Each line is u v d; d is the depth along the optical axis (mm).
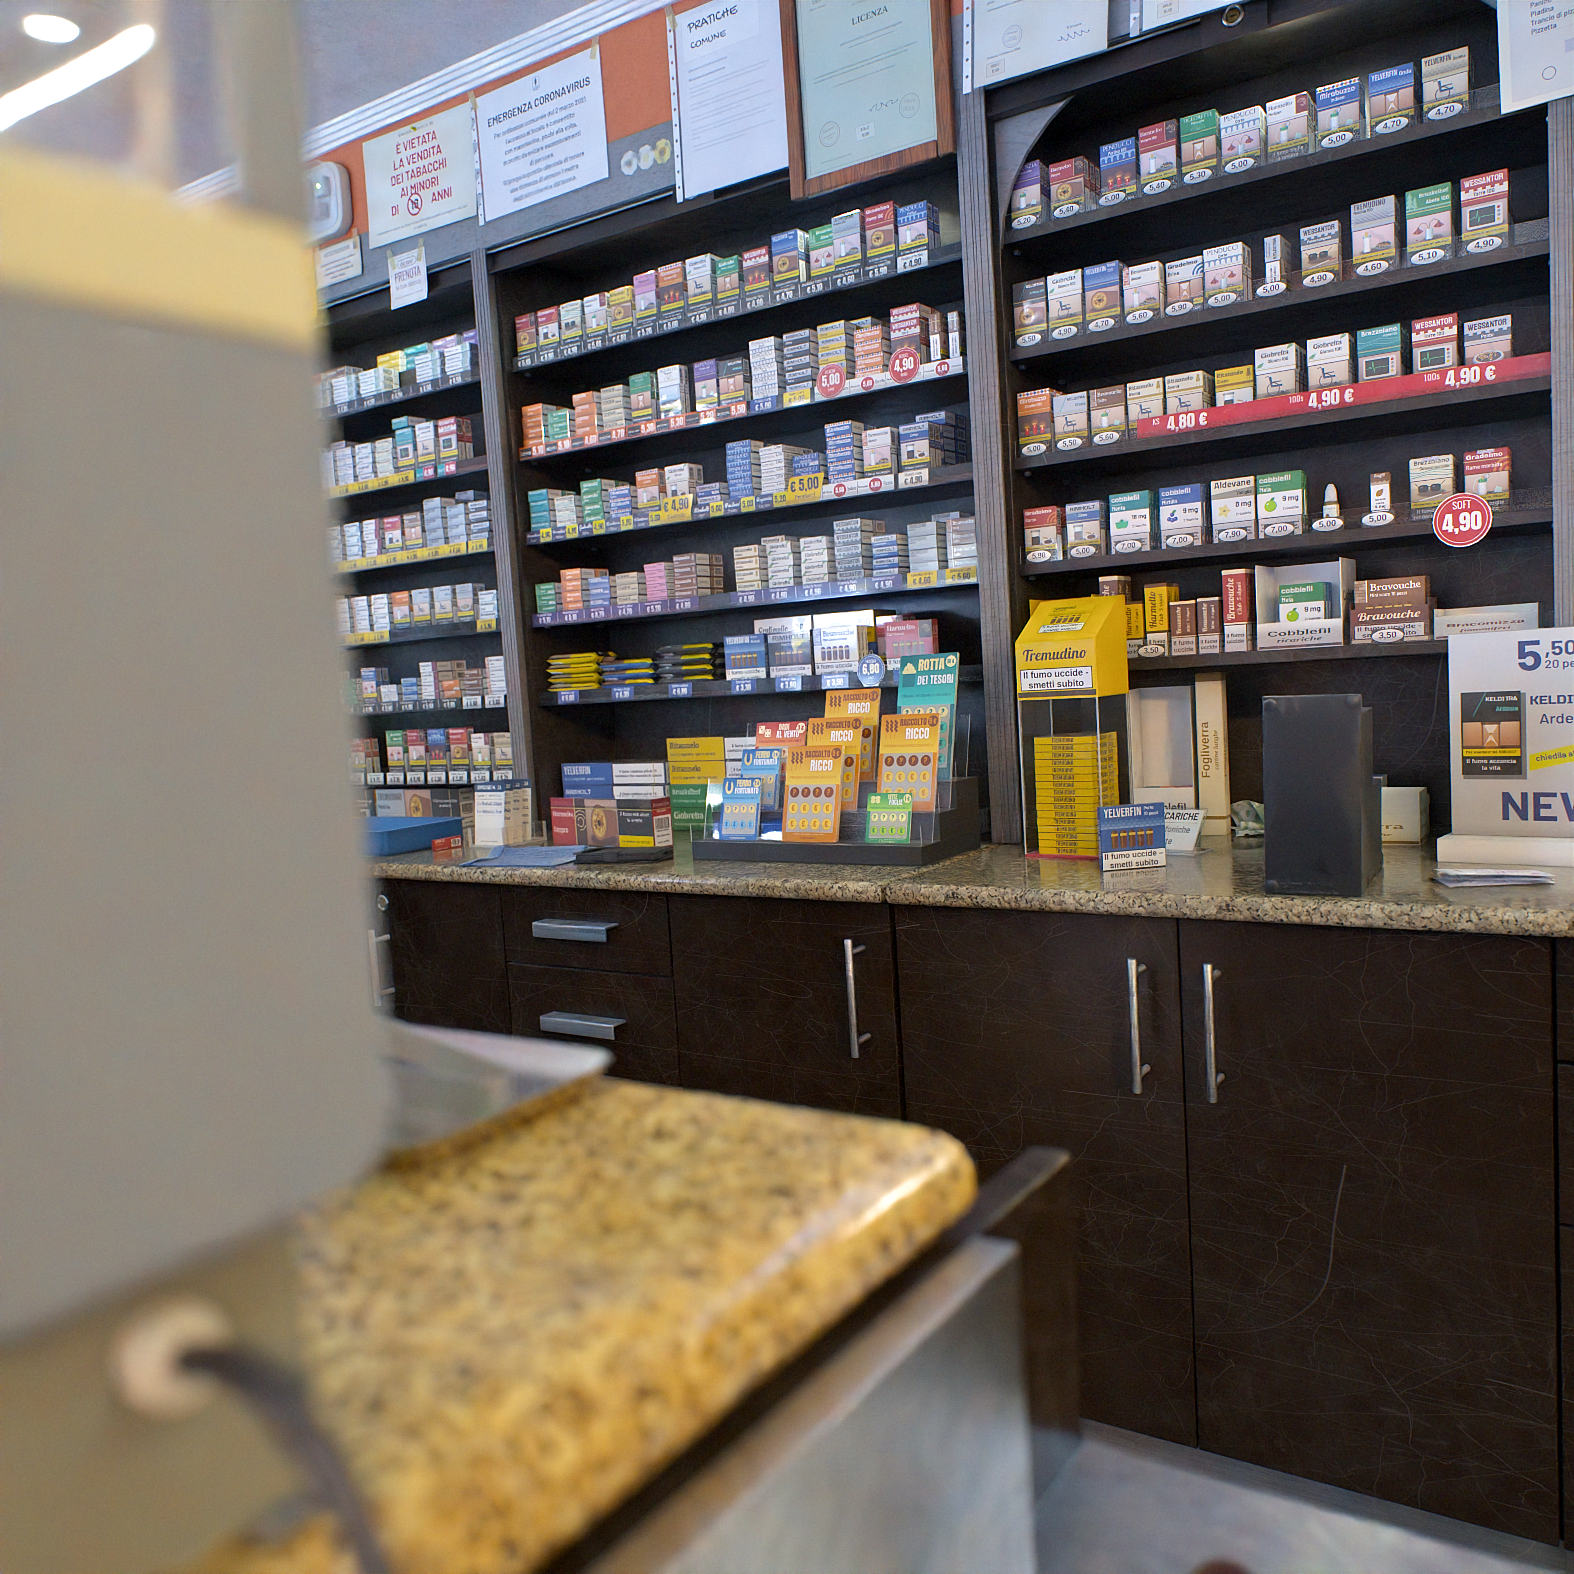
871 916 1880
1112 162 2031
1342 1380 1584
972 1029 1811
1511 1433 1486
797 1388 366
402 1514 266
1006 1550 438
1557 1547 1528
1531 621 1769
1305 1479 1683
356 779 223
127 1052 190
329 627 218
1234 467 2178
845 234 2272
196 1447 216
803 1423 349
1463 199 1759
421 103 2699
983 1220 468
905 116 2118
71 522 183
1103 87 2096
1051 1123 1760
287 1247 230
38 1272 179
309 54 2526
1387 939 1503
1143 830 1823
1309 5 1805
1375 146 1798
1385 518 1844
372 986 225
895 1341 388
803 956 1953
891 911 1870
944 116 2068
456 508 2867
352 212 2859
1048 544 2130
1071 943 1717
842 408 2415
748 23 2264
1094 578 2330
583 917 2191
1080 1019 1721
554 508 2730
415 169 2740
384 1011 2504
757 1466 331
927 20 2079
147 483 193
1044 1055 1755
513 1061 548
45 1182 180
